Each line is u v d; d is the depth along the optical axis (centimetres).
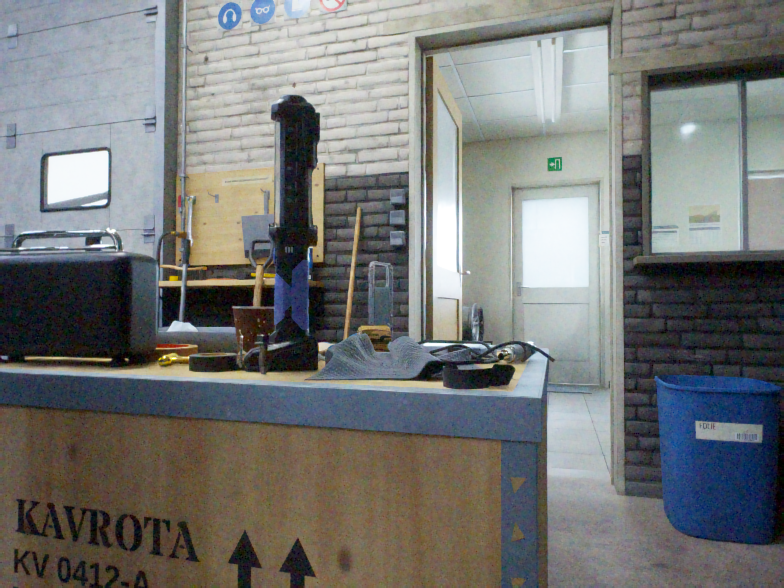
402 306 255.6
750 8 215.5
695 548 175.3
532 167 559.9
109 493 59.9
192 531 56.6
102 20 304.6
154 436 58.3
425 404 49.0
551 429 348.8
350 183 264.8
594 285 554.3
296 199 67.7
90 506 60.7
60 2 314.1
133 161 296.1
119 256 70.0
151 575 58.1
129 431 59.3
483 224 573.6
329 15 270.1
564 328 563.4
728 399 178.9
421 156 267.4
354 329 262.8
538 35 252.4
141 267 72.6
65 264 71.1
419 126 264.3
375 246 260.2
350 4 267.2
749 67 218.1
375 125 262.0
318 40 271.5
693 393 182.5
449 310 320.8
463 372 50.9
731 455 179.0
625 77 228.6
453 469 48.6
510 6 243.2
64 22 312.9
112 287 69.5
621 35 230.1
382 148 260.6
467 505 48.2
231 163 285.4
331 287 266.7
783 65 216.2
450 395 48.4
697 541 180.6
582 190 559.8
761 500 177.2
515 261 578.4
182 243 285.1
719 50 218.0
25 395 63.3
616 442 228.2
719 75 224.7
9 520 64.2
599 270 550.4
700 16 220.8
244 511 54.9
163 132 285.1
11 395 63.9
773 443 177.2
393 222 253.1
